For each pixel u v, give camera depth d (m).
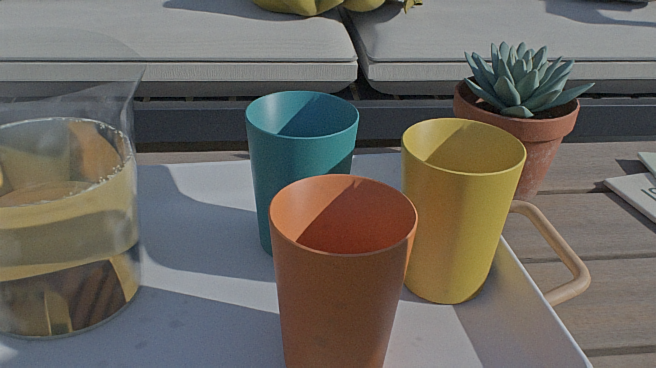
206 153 0.612
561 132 0.507
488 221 0.394
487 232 0.400
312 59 1.018
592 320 0.433
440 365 0.386
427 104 1.080
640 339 0.419
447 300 0.428
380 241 0.371
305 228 0.371
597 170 0.612
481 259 0.413
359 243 0.380
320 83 1.047
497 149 0.428
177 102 1.050
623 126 1.131
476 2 1.250
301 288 0.320
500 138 0.424
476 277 0.422
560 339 0.376
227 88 1.042
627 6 1.250
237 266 0.460
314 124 0.474
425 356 0.392
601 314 0.439
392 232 0.361
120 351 0.386
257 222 0.508
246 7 1.112
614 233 0.523
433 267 0.416
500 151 0.426
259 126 0.457
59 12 1.061
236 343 0.395
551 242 0.451
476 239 0.400
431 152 0.441
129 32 1.006
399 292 0.341
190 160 0.599
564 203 0.560
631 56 1.083
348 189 0.367
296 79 1.033
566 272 0.477
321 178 0.362
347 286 0.311
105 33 1.002
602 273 0.477
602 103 1.112
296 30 1.036
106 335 0.397
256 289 0.439
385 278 0.317
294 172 0.416
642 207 0.547
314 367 0.349
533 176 0.535
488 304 0.435
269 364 0.382
